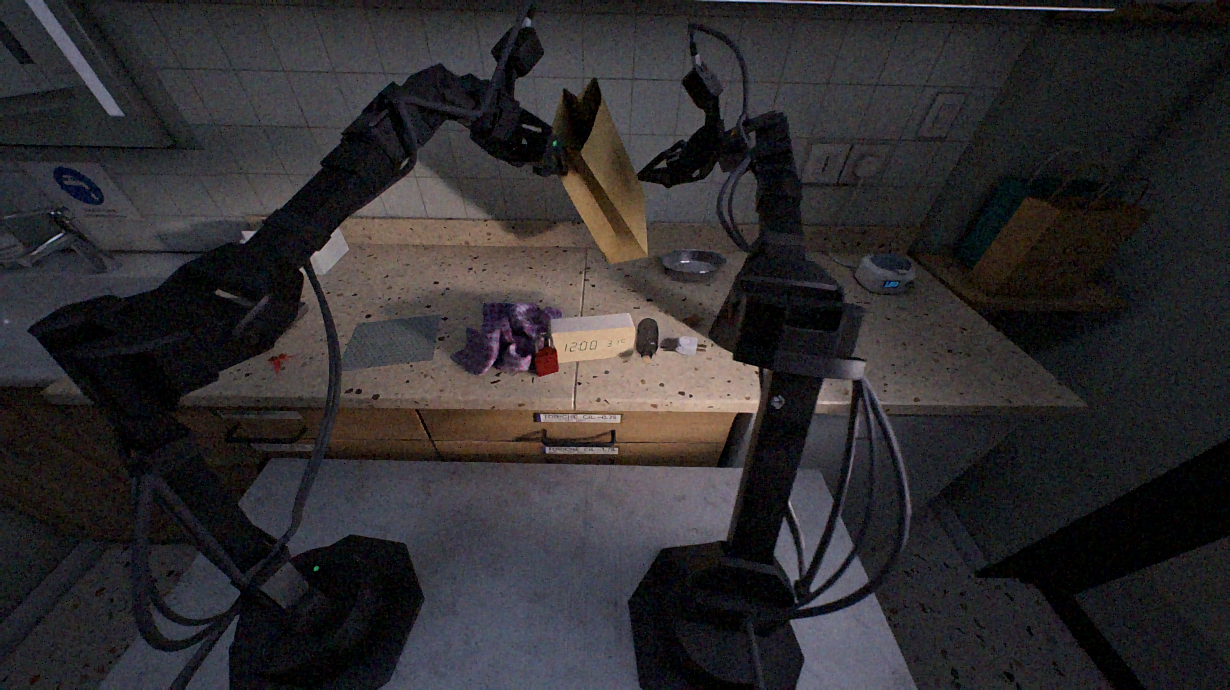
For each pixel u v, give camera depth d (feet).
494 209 3.136
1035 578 3.930
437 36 2.404
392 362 2.231
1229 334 2.454
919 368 2.281
